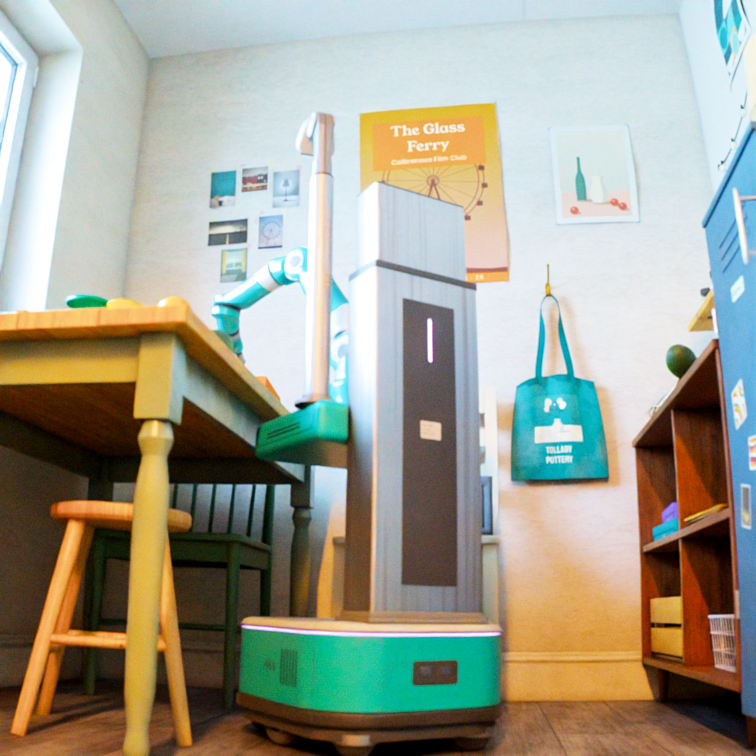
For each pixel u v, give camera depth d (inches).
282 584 105.81
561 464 100.43
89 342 58.83
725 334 59.04
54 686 69.50
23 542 93.66
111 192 120.56
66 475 104.64
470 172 116.33
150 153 130.16
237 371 65.90
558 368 105.64
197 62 133.47
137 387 56.05
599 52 117.41
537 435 102.08
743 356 54.71
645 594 93.29
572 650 95.13
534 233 111.70
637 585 95.51
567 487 101.03
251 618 67.89
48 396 76.31
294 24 126.59
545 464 100.97
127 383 57.70
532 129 116.27
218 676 103.41
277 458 72.71
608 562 97.17
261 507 109.46
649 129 112.10
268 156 124.93
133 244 125.89
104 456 105.38
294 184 122.35
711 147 106.45
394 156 119.88
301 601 94.69
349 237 117.91
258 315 117.63
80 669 103.45
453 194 116.03
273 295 118.00
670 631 81.48
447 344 66.94
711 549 75.10
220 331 69.22
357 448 63.76
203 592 107.85
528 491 102.05
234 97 129.63
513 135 116.68
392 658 56.96
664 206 108.40
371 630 57.00
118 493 114.68
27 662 91.20
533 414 102.96
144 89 133.40
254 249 120.83
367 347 64.94
